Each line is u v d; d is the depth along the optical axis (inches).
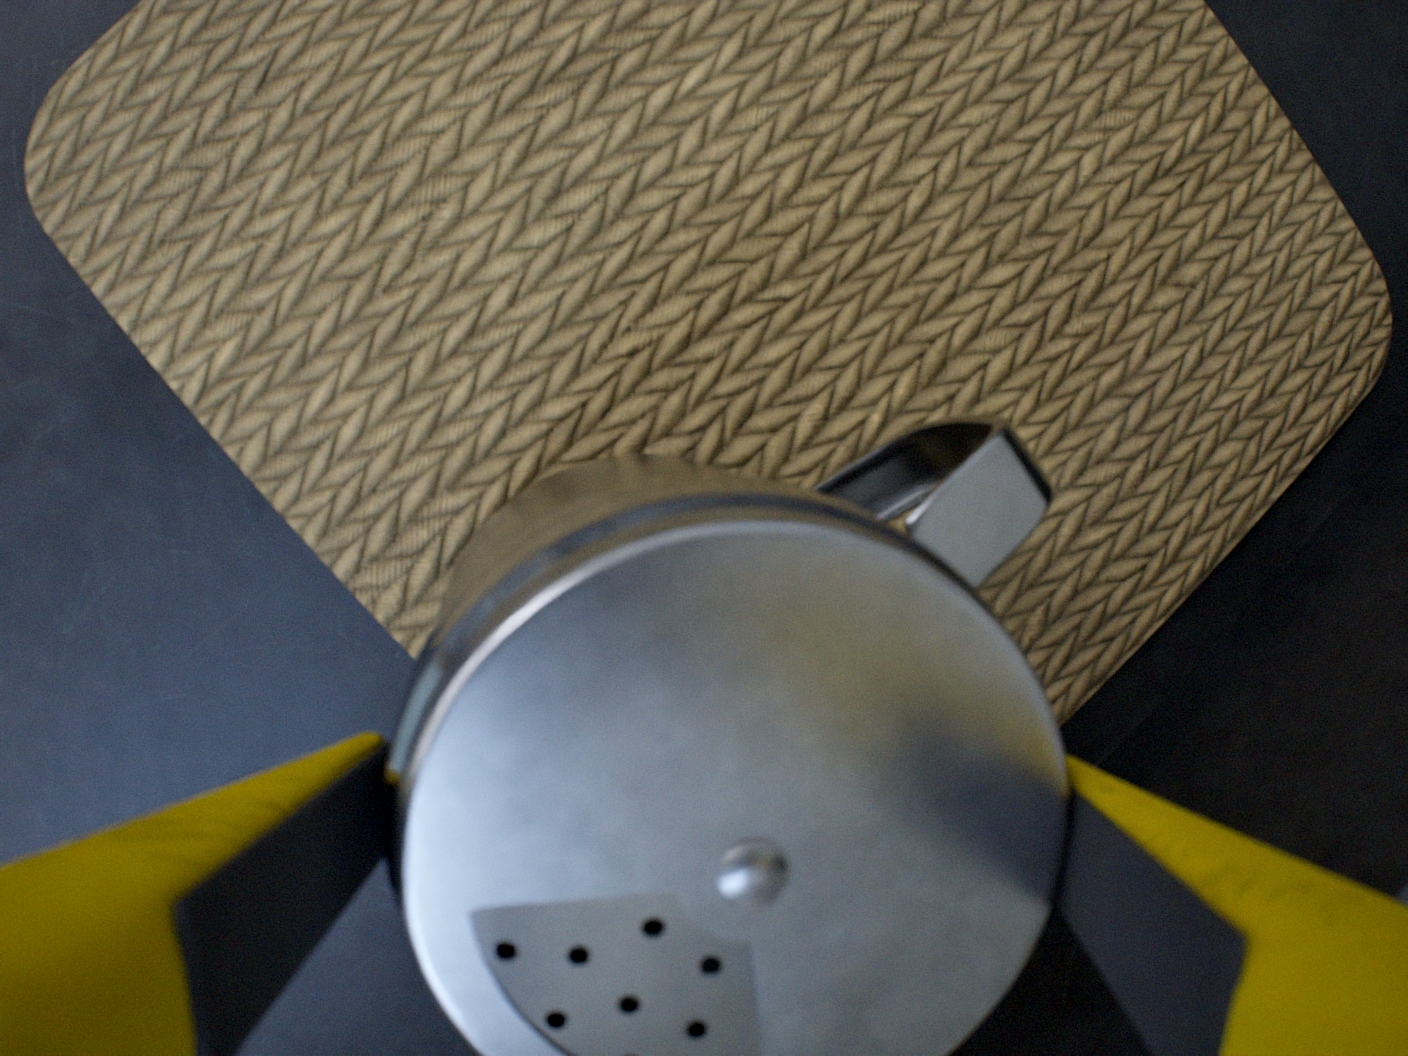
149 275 6.90
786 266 7.68
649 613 3.94
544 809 3.95
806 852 4.15
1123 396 8.25
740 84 7.47
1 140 6.67
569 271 7.42
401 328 7.27
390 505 7.39
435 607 7.52
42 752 7.23
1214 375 8.38
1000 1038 6.87
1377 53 8.54
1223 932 2.90
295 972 3.65
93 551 7.16
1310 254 8.44
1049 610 8.33
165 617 7.31
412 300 7.26
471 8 7.08
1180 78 8.05
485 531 6.72
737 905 4.13
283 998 7.76
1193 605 8.73
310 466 7.26
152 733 7.38
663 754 4.01
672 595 3.95
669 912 4.11
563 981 4.07
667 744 4.01
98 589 7.20
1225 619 8.81
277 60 6.88
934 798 4.22
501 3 7.11
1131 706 8.73
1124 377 8.23
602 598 3.91
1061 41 7.84
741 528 3.97
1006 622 8.28
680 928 4.13
